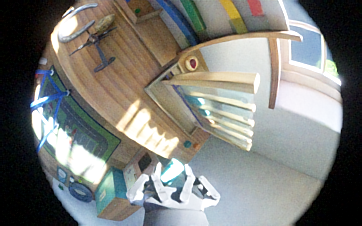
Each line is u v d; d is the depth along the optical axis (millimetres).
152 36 191
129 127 235
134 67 203
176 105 312
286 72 255
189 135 371
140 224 487
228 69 323
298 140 220
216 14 108
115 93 190
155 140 301
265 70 210
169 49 234
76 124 492
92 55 120
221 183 651
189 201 87
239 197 479
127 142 933
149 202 76
